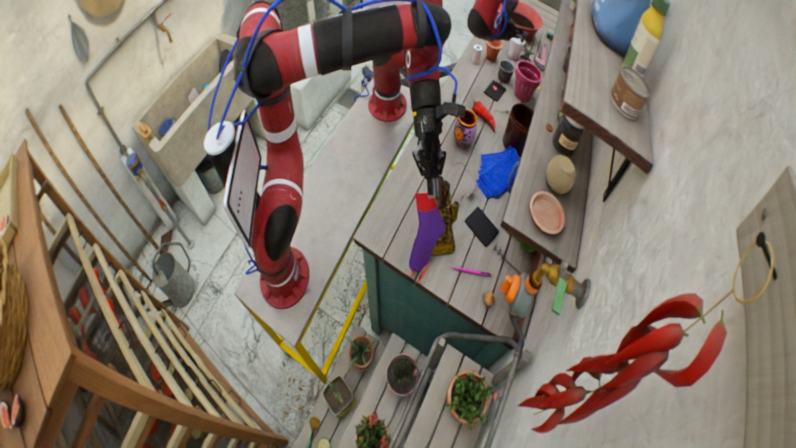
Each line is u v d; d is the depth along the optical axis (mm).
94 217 1406
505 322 993
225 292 1912
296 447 1253
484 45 1680
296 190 902
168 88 1761
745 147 177
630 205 466
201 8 1817
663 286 297
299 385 1691
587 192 761
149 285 1889
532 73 1442
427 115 739
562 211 700
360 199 1326
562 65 1006
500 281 1057
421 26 591
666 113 390
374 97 1531
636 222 425
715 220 218
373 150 1445
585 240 664
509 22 1029
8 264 284
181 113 1941
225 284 1936
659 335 188
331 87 2591
